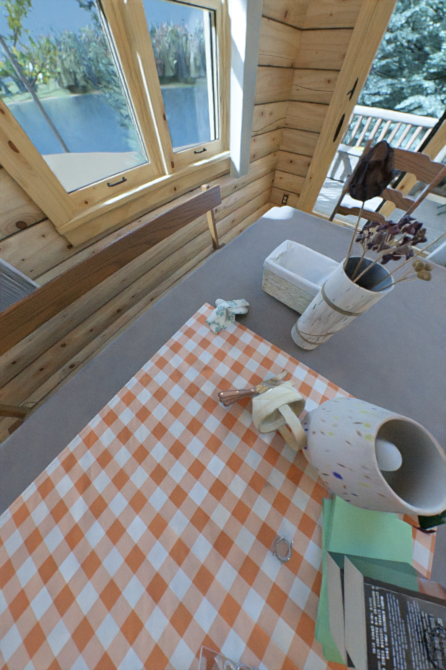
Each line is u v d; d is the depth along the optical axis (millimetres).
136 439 385
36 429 390
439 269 675
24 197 555
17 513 313
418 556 279
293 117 1431
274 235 788
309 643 235
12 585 263
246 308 557
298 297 508
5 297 581
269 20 855
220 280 638
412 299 595
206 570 280
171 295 594
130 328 527
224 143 1154
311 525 308
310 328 414
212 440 385
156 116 717
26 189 537
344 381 449
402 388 437
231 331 528
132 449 375
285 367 470
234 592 266
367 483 188
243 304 547
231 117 982
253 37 735
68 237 715
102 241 871
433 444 192
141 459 366
